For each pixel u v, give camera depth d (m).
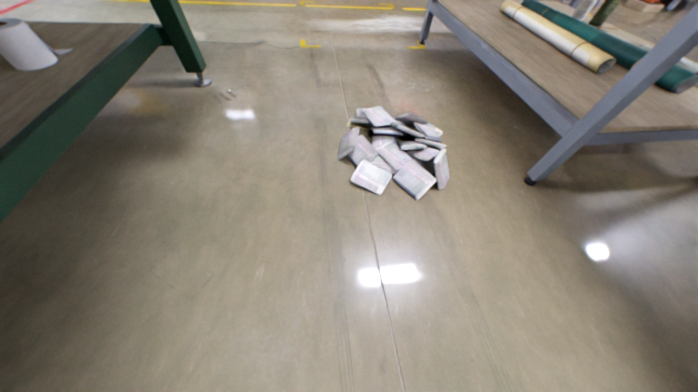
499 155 0.982
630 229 0.787
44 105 0.587
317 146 0.953
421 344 0.550
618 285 0.664
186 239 0.676
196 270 0.624
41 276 0.594
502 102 1.250
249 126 1.007
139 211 0.724
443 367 0.525
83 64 0.721
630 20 2.399
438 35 1.818
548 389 0.511
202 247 0.664
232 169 0.851
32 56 0.670
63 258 0.624
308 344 0.537
